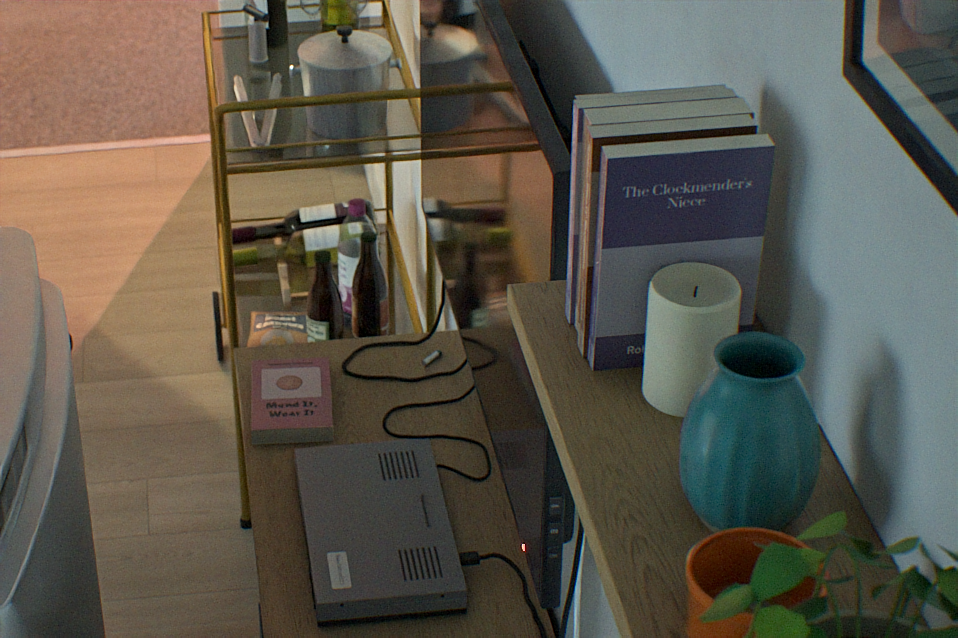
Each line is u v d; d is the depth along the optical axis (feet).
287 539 9.113
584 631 8.035
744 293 4.869
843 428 4.547
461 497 9.334
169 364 13.459
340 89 10.582
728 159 4.633
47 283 8.839
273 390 10.046
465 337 8.505
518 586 8.741
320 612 8.499
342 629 8.542
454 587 8.521
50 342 8.398
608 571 4.283
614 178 4.635
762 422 4.155
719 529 4.333
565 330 5.149
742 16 5.102
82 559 8.188
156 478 12.310
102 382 13.299
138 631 11.042
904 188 4.035
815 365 4.722
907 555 4.182
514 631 8.478
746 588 3.497
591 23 6.977
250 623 11.060
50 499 7.434
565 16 7.434
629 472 4.592
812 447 4.217
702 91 4.889
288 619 8.616
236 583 11.375
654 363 4.753
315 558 8.740
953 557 3.491
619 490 4.533
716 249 4.783
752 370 4.363
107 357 13.573
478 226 7.859
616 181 4.641
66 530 7.751
